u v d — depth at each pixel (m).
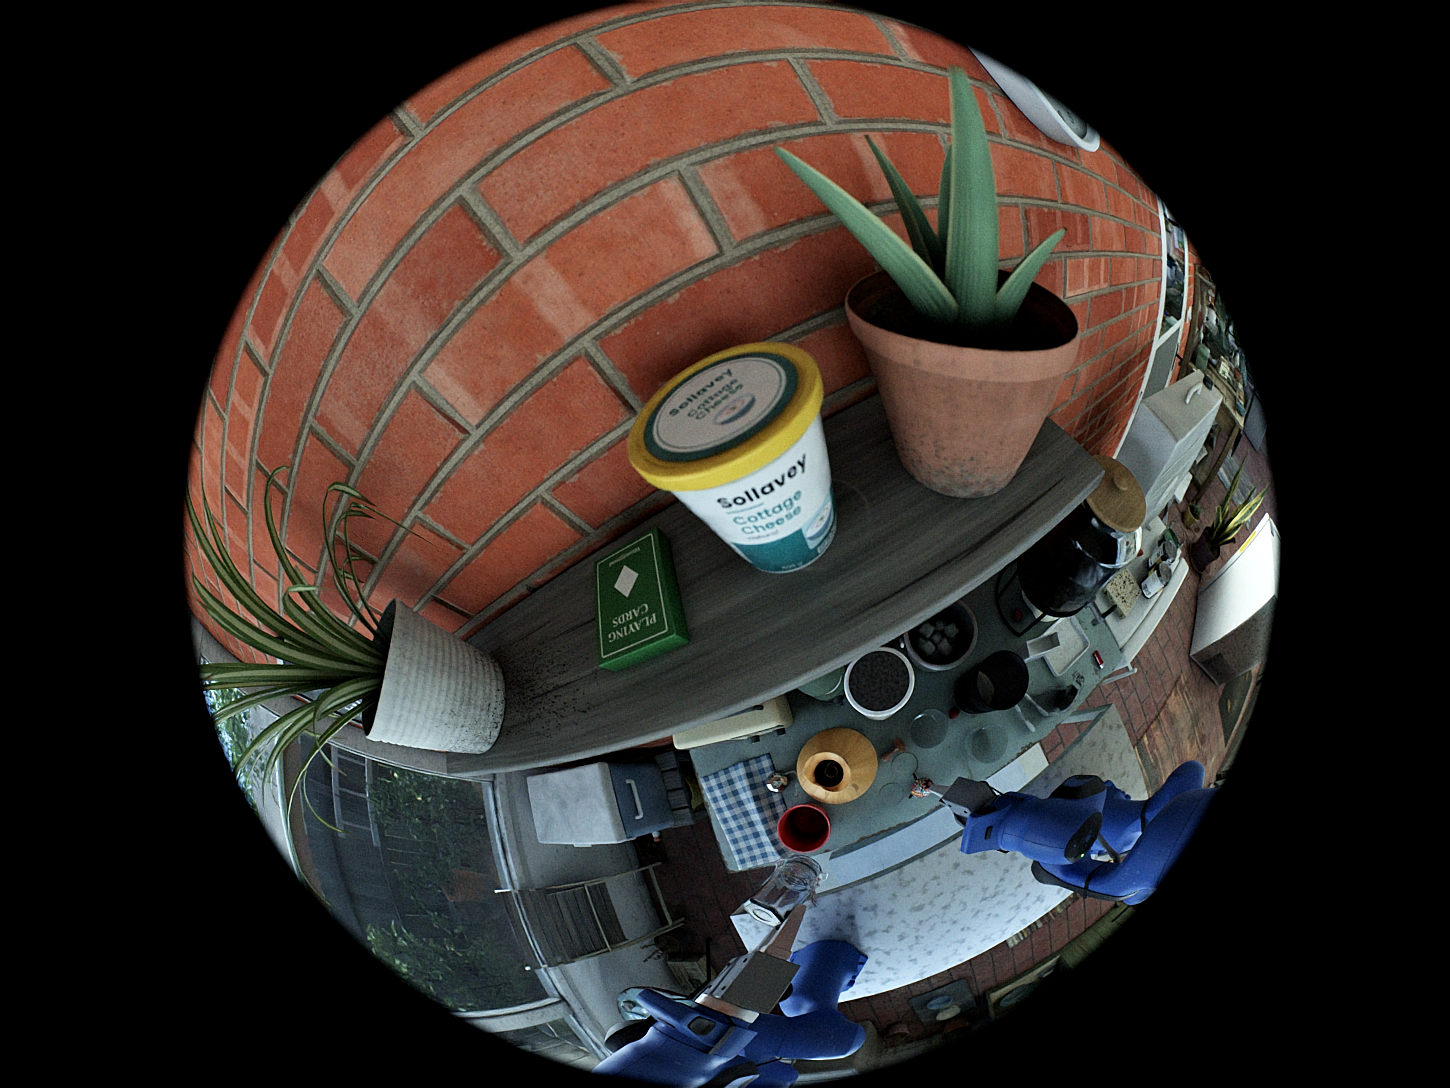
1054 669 0.467
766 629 0.199
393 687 0.148
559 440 0.215
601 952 0.572
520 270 0.123
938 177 0.110
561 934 0.546
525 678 0.262
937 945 0.236
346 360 0.094
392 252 0.068
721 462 0.118
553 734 0.219
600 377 0.193
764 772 0.654
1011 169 0.081
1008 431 0.119
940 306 0.107
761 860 0.532
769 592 0.211
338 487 0.122
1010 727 0.473
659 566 0.233
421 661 0.184
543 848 0.900
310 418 0.097
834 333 0.212
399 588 0.248
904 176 0.114
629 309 0.168
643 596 0.226
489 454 0.201
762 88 0.061
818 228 0.150
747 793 0.629
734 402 0.137
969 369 0.097
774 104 0.072
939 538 0.179
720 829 0.609
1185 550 0.646
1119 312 0.198
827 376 0.240
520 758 0.218
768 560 0.195
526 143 0.061
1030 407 0.103
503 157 0.062
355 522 0.176
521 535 0.264
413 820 0.935
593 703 0.220
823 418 0.271
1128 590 0.420
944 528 0.181
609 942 0.645
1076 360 0.278
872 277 0.153
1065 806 0.168
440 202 0.064
